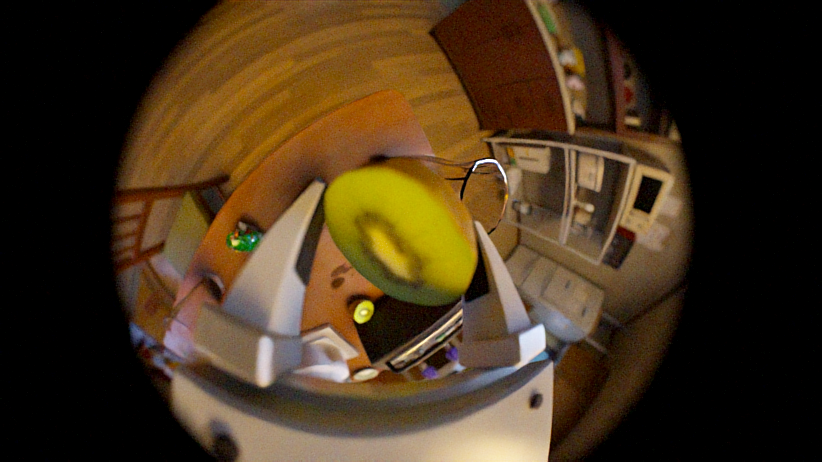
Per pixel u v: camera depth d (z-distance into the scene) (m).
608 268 0.715
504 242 1.944
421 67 0.768
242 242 0.167
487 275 0.055
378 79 0.716
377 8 0.375
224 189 0.532
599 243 0.797
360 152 0.250
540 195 1.374
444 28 0.493
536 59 0.311
